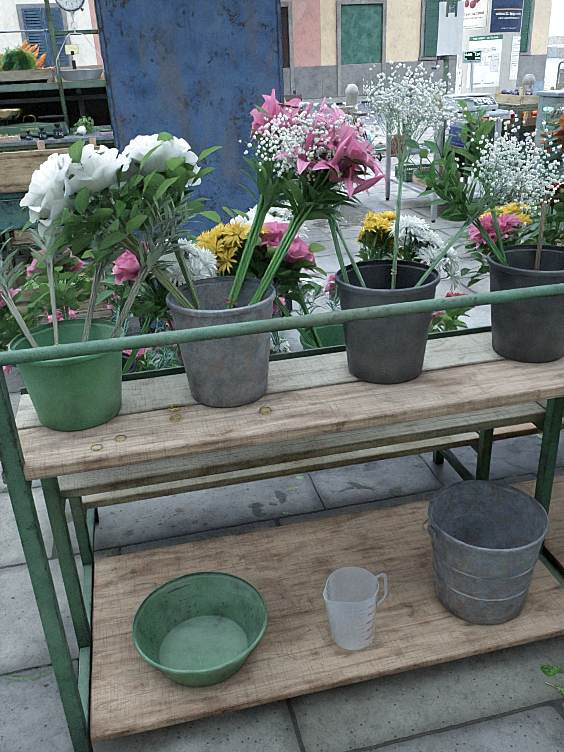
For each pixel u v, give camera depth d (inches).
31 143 182.28
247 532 76.65
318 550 73.38
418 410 48.76
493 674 62.91
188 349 48.52
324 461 77.86
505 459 95.17
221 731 58.80
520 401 50.53
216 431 47.03
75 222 44.52
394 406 49.23
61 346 41.24
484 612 62.03
